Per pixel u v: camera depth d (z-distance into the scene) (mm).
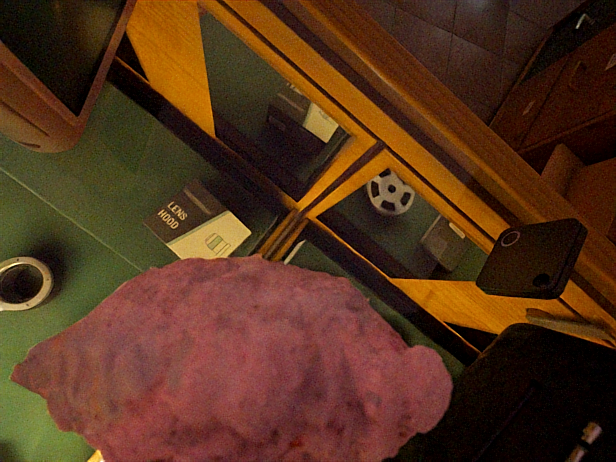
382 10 1332
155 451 53
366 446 62
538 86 1139
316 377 53
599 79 835
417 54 1347
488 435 92
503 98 1447
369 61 149
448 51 1399
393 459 105
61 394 64
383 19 1326
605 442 79
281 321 53
